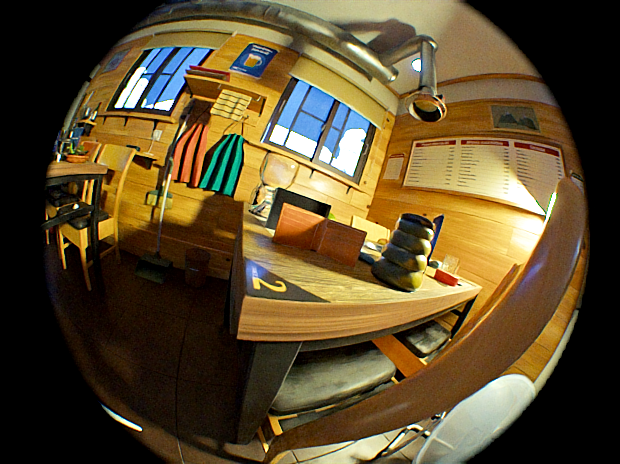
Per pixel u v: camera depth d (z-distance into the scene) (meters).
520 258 0.448
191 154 0.924
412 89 1.311
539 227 0.336
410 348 0.526
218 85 0.708
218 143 1.038
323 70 1.138
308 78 1.117
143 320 0.481
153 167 0.848
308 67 1.078
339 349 0.436
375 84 1.395
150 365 0.305
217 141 1.030
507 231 0.558
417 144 1.286
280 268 0.155
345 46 0.847
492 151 0.640
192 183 0.993
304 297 0.116
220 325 0.785
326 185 1.489
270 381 0.126
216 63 0.772
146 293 0.651
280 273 0.144
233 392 0.427
